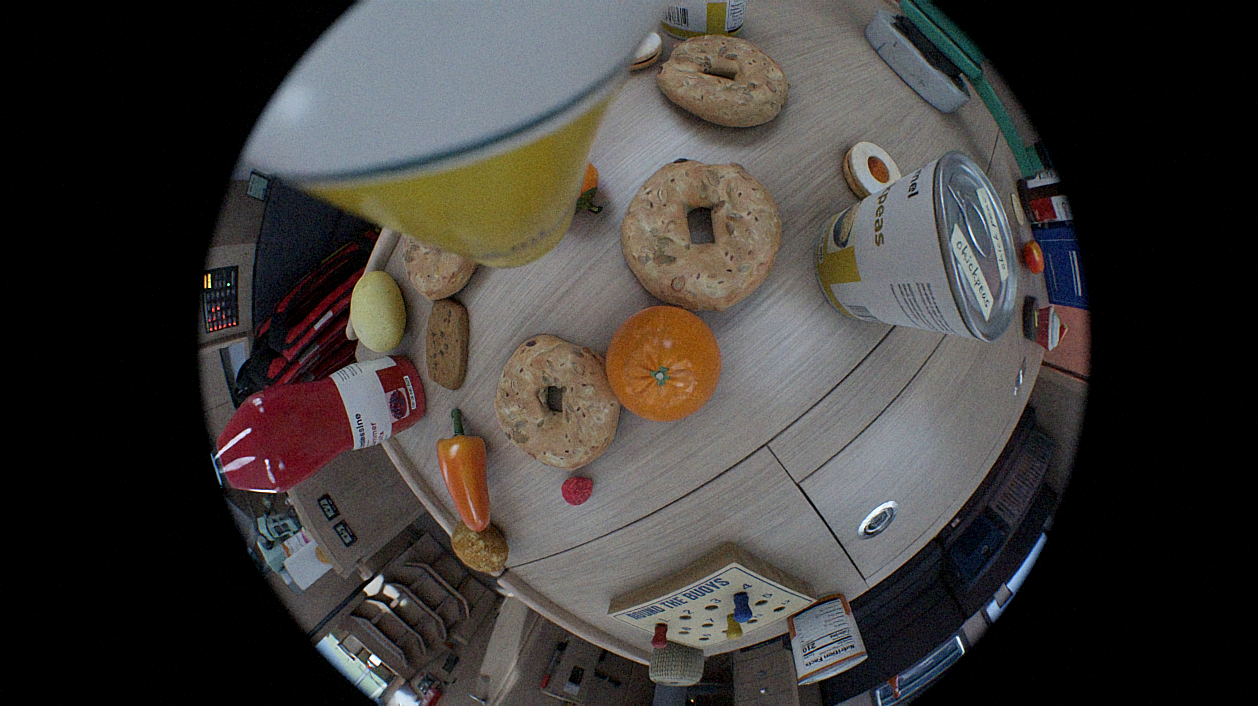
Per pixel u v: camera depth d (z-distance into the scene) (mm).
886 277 83
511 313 185
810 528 177
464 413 207
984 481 393
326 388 112
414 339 206
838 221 120
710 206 145
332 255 386
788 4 95
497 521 225
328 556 189
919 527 159
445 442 172
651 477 188
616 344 126
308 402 88
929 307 64
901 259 70
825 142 133
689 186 132
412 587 933
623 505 196
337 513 311
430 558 1223
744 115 122
